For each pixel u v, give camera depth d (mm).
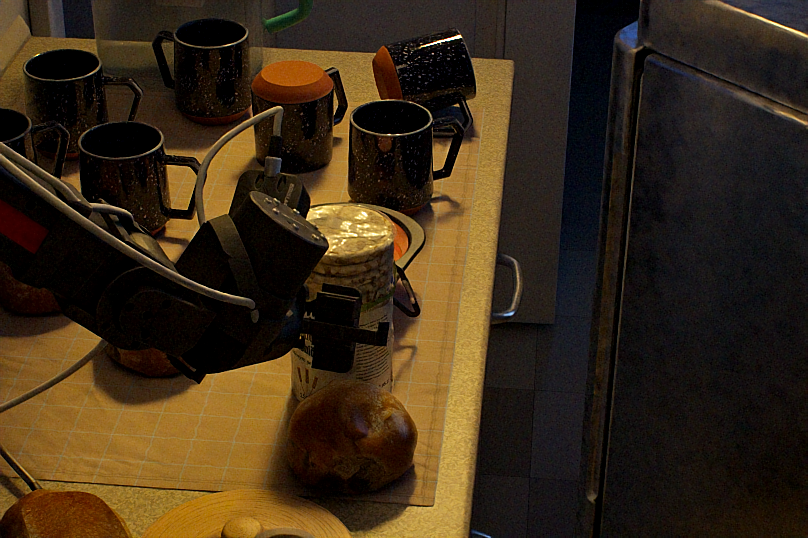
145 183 1568
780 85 1919
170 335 1045
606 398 2340
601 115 3932
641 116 2087
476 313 1505
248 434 1346
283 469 1307
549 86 2880
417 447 1333
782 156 1933
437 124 1651
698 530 2261
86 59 1757
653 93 2058
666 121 2057
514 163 2960
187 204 1672
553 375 3013
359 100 1884
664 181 2093
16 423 1356
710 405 2163
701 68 2004
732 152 1990
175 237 1615
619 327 2274
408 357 1442
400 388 1402
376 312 1330
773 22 1904
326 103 1704
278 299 1072
